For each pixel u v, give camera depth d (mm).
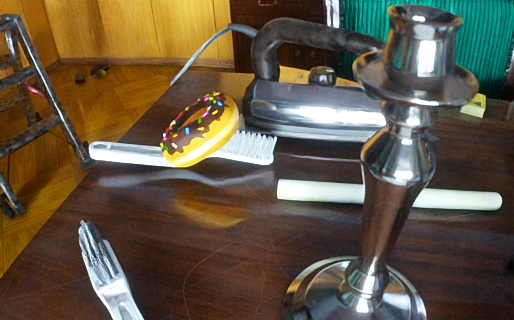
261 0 1868
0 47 2328
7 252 1309
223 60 2594
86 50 2848
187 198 394
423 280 292
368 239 202
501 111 509
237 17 1963
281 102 446
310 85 443
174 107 559
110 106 2245
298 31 413
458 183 386
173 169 435
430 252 315
